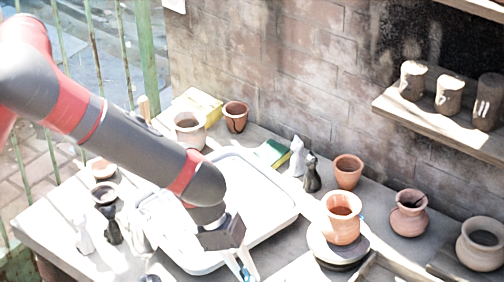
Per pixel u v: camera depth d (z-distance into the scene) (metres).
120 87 3.932
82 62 4.101
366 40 1.943
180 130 2.168
